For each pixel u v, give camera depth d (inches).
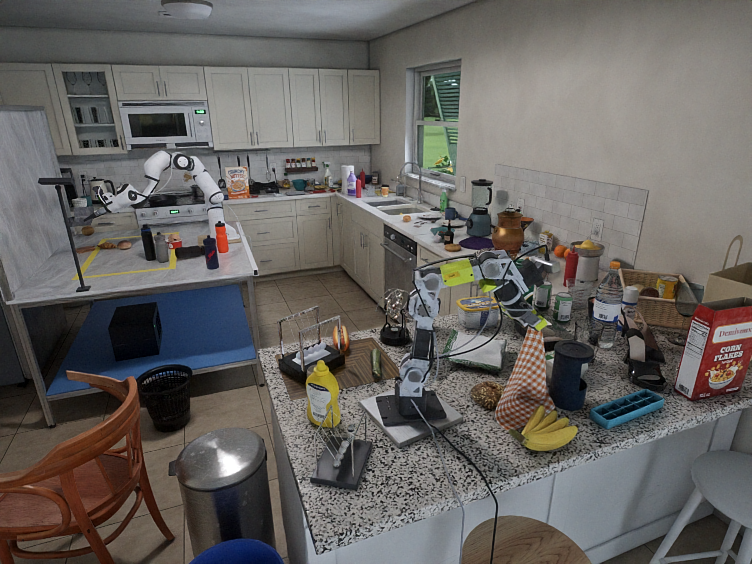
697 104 76.08
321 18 149.66
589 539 71.86
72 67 157.21
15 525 61.49
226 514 61.88
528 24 109.68
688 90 77.12
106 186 183.03
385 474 44.02
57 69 155.92
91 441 57.59
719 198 74.88
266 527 67.90
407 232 130.27
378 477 43.67
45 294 98.77
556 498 64.38
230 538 63.43
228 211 180.66
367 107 198.11
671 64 79.18
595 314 65.93
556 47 102.58
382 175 207.86
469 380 59.03
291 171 203.31
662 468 72.83
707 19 72.89
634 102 86.66
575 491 66.19
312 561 51.38
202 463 62.47
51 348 135.92
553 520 65.88
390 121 191.61
